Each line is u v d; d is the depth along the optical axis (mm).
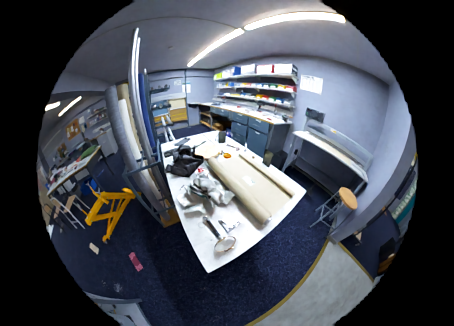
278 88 1541
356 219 499
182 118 3619
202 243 300
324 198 1399
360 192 663
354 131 812
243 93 2412
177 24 376
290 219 1181
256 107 2401
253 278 655
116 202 1139
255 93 2233
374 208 301
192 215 384
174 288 499
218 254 274
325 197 1413
